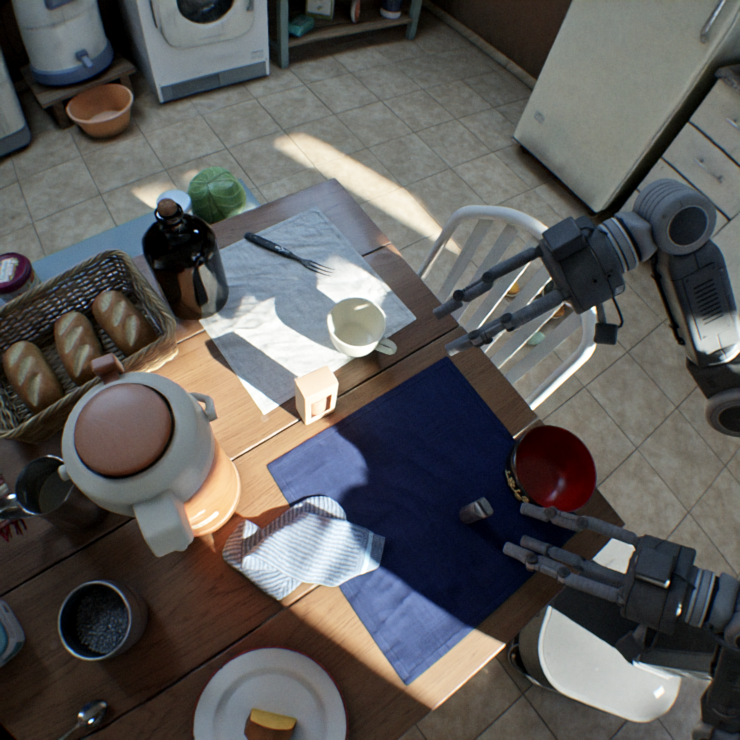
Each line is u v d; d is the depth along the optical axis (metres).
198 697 0.489
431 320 0.797
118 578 0.547
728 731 0.479
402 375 0.739
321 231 0.850
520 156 2.277
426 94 2.408
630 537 0.498
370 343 0.745
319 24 2.373
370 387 0.721
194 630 0.536
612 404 1.682
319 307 0.773
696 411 1.728
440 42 2.714
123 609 0.509
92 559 0.552
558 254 0.462
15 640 0.468
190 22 1.787
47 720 0.454
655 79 1.505
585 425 1.624
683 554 0.450
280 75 2.310
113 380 0.383
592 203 2.009
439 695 0.542
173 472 0.363
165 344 0.628
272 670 0.523
